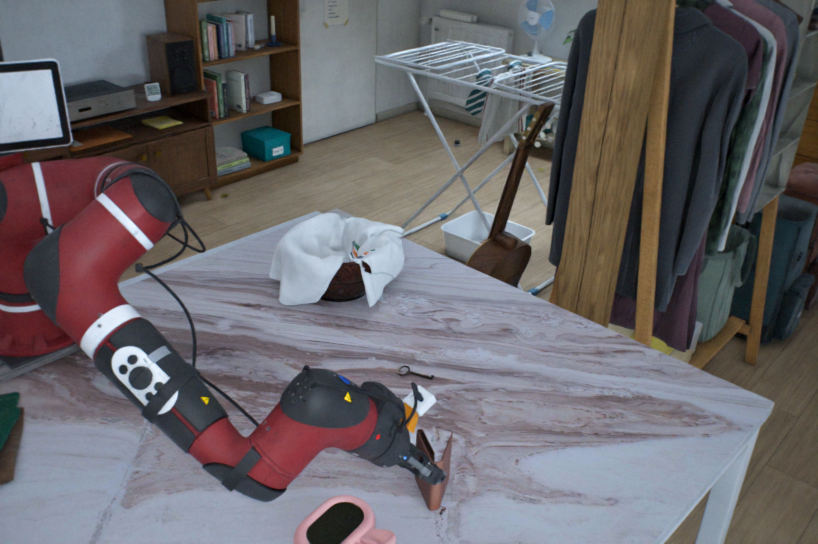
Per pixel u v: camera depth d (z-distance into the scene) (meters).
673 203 2.093
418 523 1.282
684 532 2.368
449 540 1.253
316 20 4.913
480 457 1.426
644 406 1.575
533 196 4.593
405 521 1.285
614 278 2.180
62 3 3.731
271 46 4.514
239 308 1.840
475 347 1.736
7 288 1.541
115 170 1.287
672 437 1.495
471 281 1.997
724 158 1.999
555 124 5.264
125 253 1.134
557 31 5.022
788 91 2.188
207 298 1.874
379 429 1.118
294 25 4.520
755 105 2.040
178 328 1.756
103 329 1.080
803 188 3.276
